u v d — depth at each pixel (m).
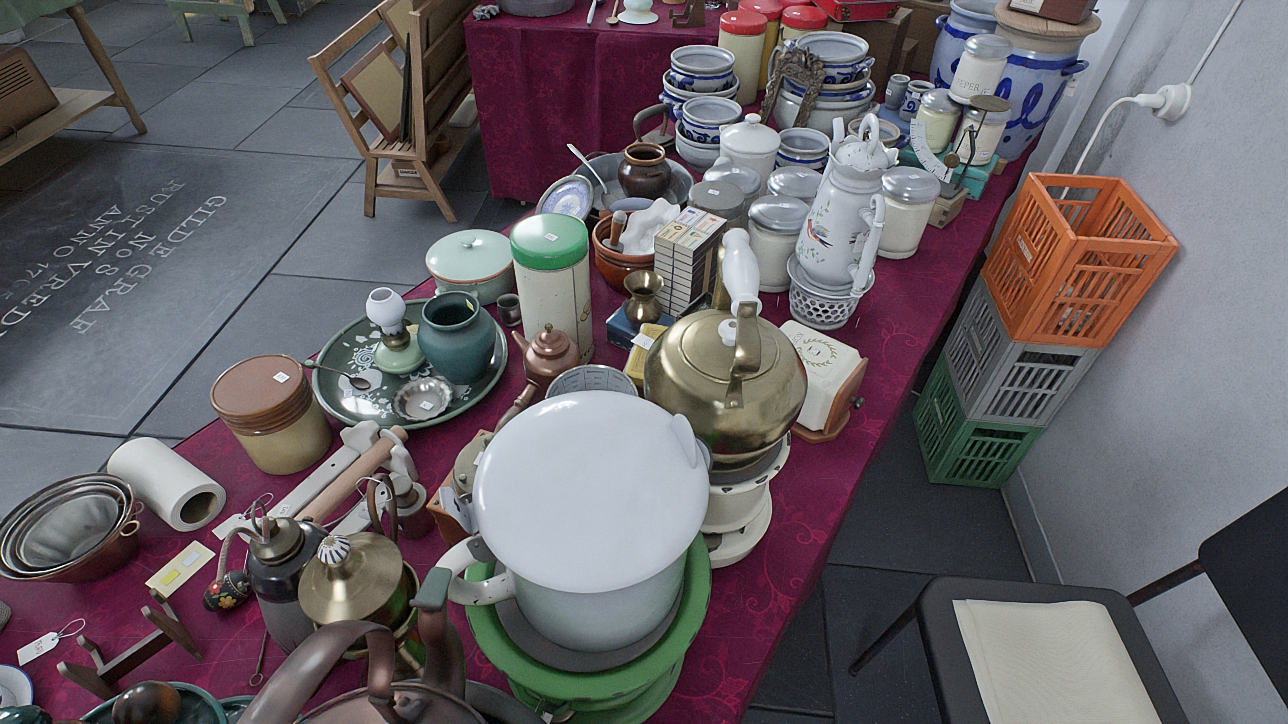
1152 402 1.283
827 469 0.929
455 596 0.530
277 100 3.534
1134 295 1.311
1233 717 1.053
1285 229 1.033
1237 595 0.924
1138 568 1.284
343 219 2.721
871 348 1.111
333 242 2.601
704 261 1.052
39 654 0.729
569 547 0.446
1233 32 1.169
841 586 1.602
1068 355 1.542
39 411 1.952
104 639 0.743
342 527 0.835
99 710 0.534
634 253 1.160
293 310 2.302
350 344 1.071
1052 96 1.449
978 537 1.707
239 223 2.683
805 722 1.384
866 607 1.565
